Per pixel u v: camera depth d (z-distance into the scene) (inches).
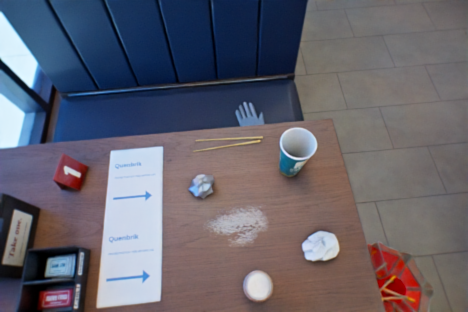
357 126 71.65
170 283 29.69
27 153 36.07
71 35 44.79
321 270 30.06
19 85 50.86
